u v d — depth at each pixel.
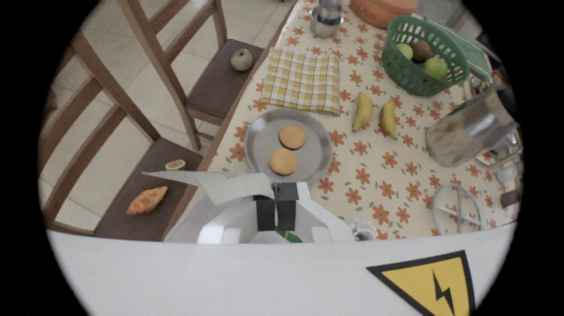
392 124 0.446
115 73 1.324
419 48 0.544
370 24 0.627
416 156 0.459
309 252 0.054
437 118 0.515
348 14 0.638
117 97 0.519
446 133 0.414
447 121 0.414
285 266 0.050
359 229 0.310
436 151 0.447
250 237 0.091
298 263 0.051
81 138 1.122
